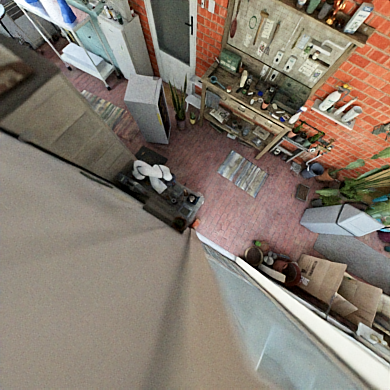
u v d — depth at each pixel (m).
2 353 0.063
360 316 1.518
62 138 0.782
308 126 2.022
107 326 0.101
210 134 2.570
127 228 0.342
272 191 2.420
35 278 0.103
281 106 1.697
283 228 2.291
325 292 1.578
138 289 0.157
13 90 0.561
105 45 2.268
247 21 1.425
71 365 0.072
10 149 0.397
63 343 0.079
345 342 0.625
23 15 2.375
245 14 1.389
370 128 1.661
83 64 2.381
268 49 1.520
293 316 0.878
